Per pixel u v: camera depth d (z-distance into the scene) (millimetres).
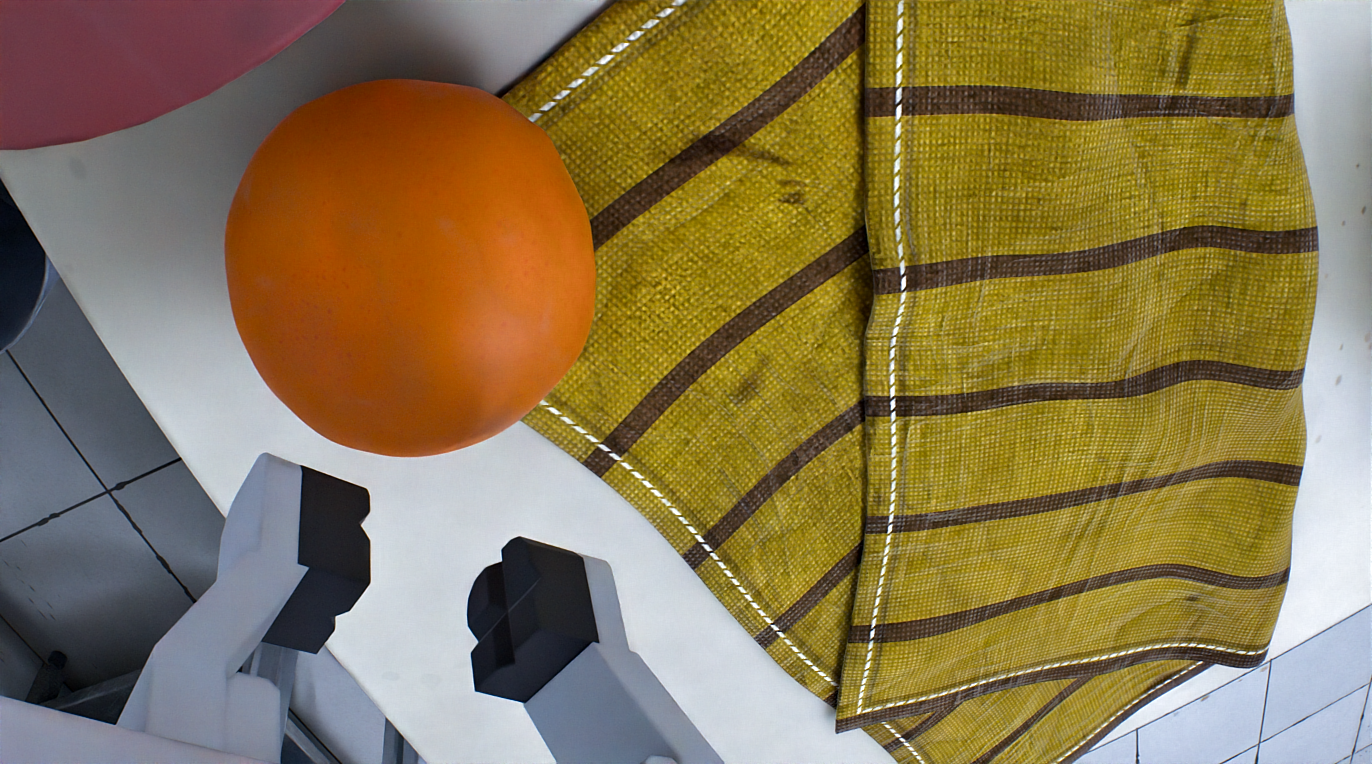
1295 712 1757
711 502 248
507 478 237
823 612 274
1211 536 281
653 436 236
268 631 116
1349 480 292
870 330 225
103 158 183
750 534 256
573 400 228
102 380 1008
